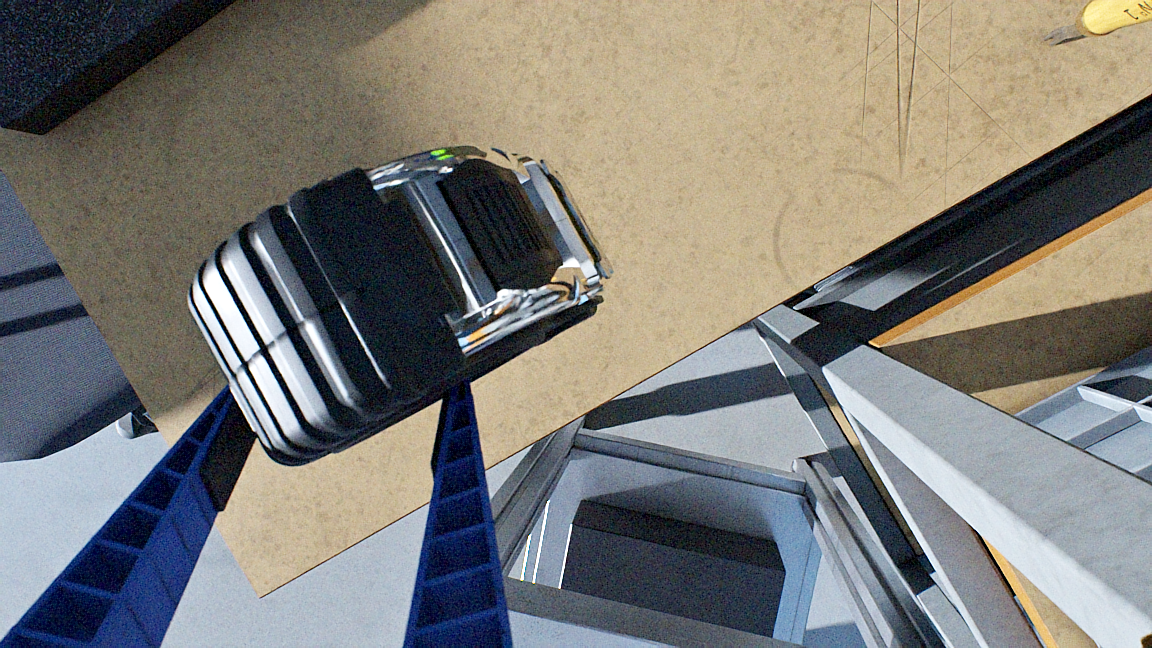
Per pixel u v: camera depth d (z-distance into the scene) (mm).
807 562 1062
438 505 160
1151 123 675
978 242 613
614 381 445
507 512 756
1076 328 413
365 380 153
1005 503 201
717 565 964
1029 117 407
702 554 965
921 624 655
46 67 439
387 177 158
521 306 164
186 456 180
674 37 426
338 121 452
